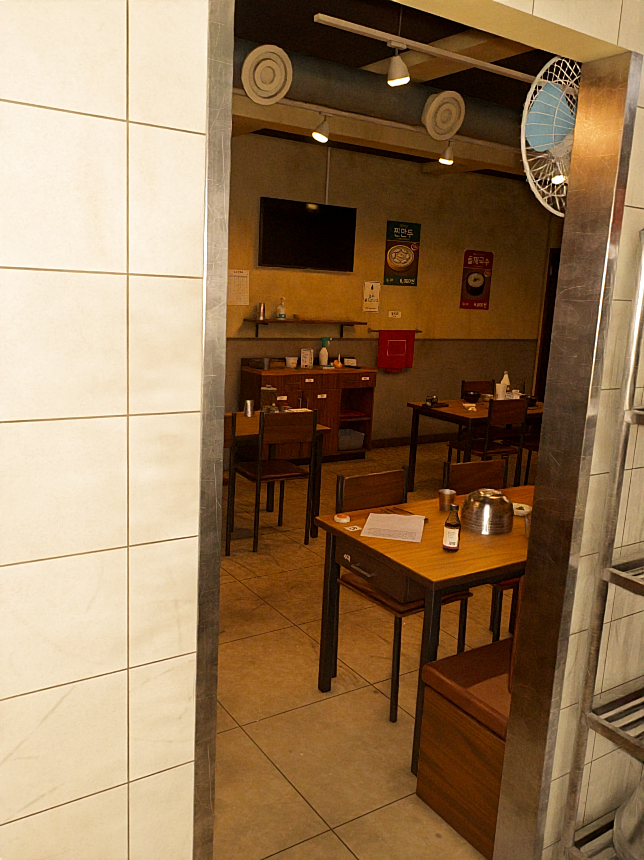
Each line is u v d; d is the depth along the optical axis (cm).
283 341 663.2
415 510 299.9
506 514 275.4
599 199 159.3
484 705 211.2
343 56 390.4
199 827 128.1
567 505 171.8
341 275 684.1
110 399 105.0
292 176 636.7
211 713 124.8
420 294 740.5
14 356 96.8
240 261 625.2
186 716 122.5
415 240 723.5
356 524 278.4
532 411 570.4
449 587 238.6
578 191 163.5
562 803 191.9
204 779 126.7
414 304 738.8
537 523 179.6
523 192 791.7
